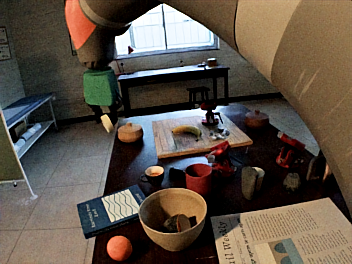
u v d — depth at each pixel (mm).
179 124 1253
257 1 99
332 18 70
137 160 964
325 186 640
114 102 635
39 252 1337
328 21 72
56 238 1467
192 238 474
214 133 1047
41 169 2447
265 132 1088
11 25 3119
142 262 494
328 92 82
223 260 468
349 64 69
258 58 125
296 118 3107
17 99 3331
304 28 83
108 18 359
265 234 518
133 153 1027
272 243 487
